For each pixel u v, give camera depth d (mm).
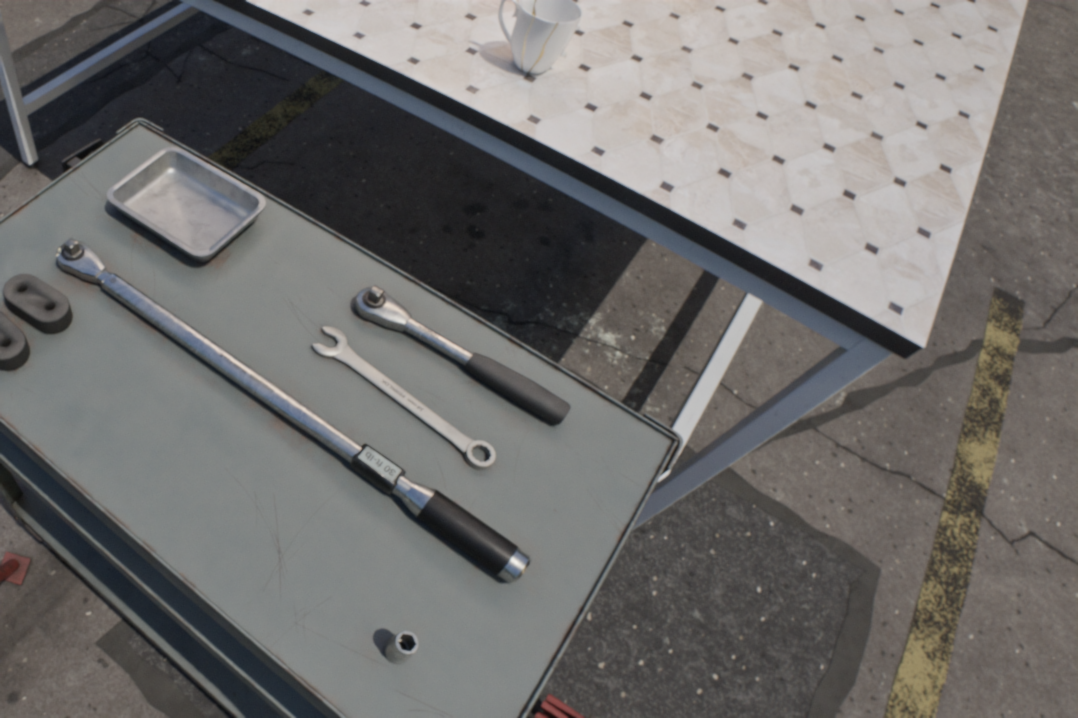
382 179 2059
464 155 2115
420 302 803
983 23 1072
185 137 2169
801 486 1518
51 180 2074
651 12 1065
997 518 1464
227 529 662
